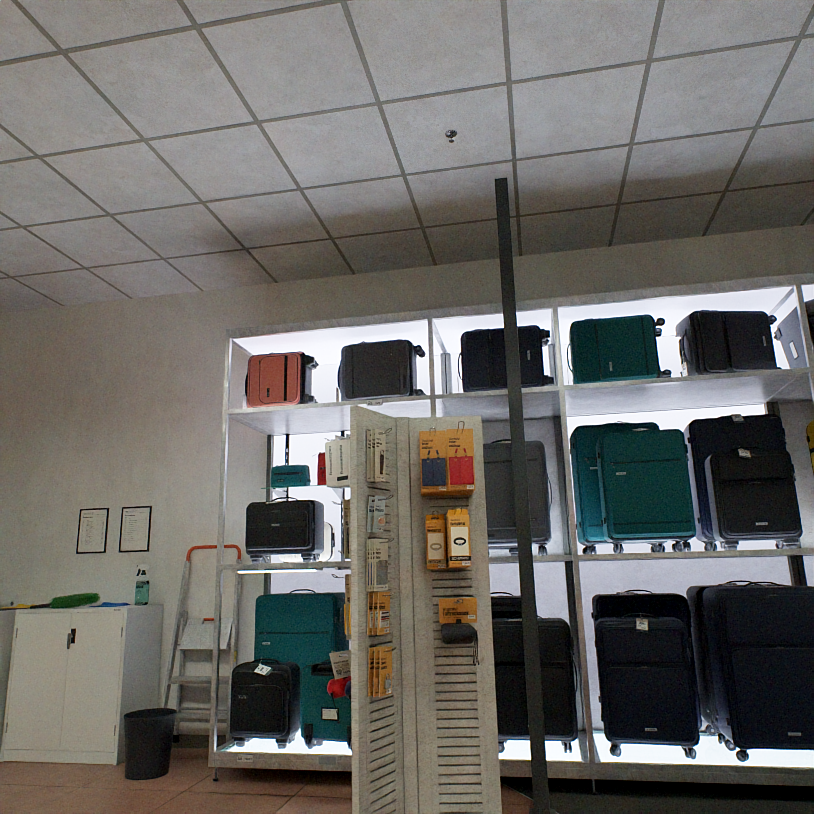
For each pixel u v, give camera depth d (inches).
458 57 112.53
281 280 196.48
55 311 211.14
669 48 111.70
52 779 147.66
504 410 163.66
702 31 108.29
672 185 152.15
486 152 138.41
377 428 107.12
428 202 156.70
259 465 185.91
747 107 126.66
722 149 139.35
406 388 154.83
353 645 95.08
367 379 157.06
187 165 140.31
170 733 150.89
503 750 136.58
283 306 195.70
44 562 192.07
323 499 179.26
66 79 115.31
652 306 151.44
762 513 135.84
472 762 99.92
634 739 129.63
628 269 178.01
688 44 110.94
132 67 112.96
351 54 111.30
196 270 188.69
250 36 107.06
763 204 161.20
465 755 100.58
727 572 156.17
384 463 103.96
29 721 164.12
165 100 120.99
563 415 144.38
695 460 152.49
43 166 139.44
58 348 207.76
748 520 136.22
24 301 206.83
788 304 152.24
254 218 161.86
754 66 116.23
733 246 173.93
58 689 164.53
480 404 157.09
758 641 127.74
